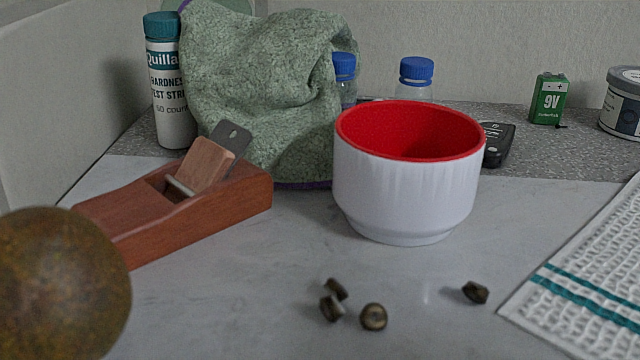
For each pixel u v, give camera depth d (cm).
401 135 36.8
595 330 25.6
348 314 26.8
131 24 50.5
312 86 38.4
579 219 34.8
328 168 36.9
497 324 26.3
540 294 27.9
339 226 33.6
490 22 52.1
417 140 36.7
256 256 30.8
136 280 28.7
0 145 32.1
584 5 50.5
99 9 43.9
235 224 33.6
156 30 38.4
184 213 30.3
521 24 51.9
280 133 37.1
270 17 38.4
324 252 31.3
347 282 28.9
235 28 39.7
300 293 28.1
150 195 31.3
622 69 48.8
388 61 54.9
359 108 34.7
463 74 54.9
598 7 50.5
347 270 29.8
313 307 27.2
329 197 36.7
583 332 25.5
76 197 36.0
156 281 28.6
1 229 19.4
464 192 30.2
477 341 25.3
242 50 37.7
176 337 25.2
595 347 24.6
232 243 31.8
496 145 42.0
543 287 28.4
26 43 34.1
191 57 37.7
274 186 37.4
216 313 26.6
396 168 28.5
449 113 34.5
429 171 28.4
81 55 41.4
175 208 30.0
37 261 18.6
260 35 37.7
